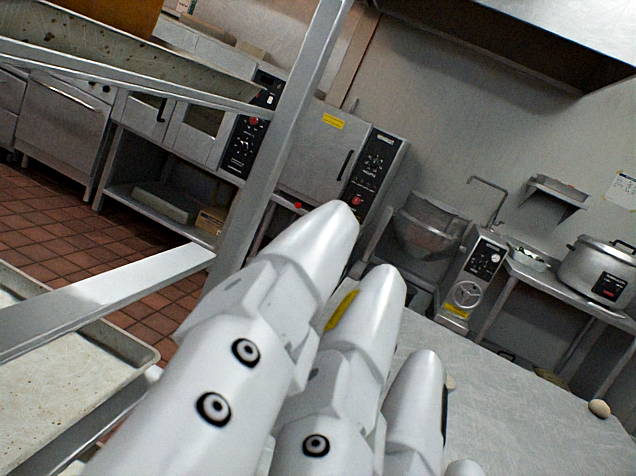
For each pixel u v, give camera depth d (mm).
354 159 2737
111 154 3022
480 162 3317
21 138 3140
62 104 3021
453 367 1009
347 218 93
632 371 2730
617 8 2113
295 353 63
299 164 2821
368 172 2776
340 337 81
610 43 2141
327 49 504
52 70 228
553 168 3211
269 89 2652
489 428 829
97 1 378
